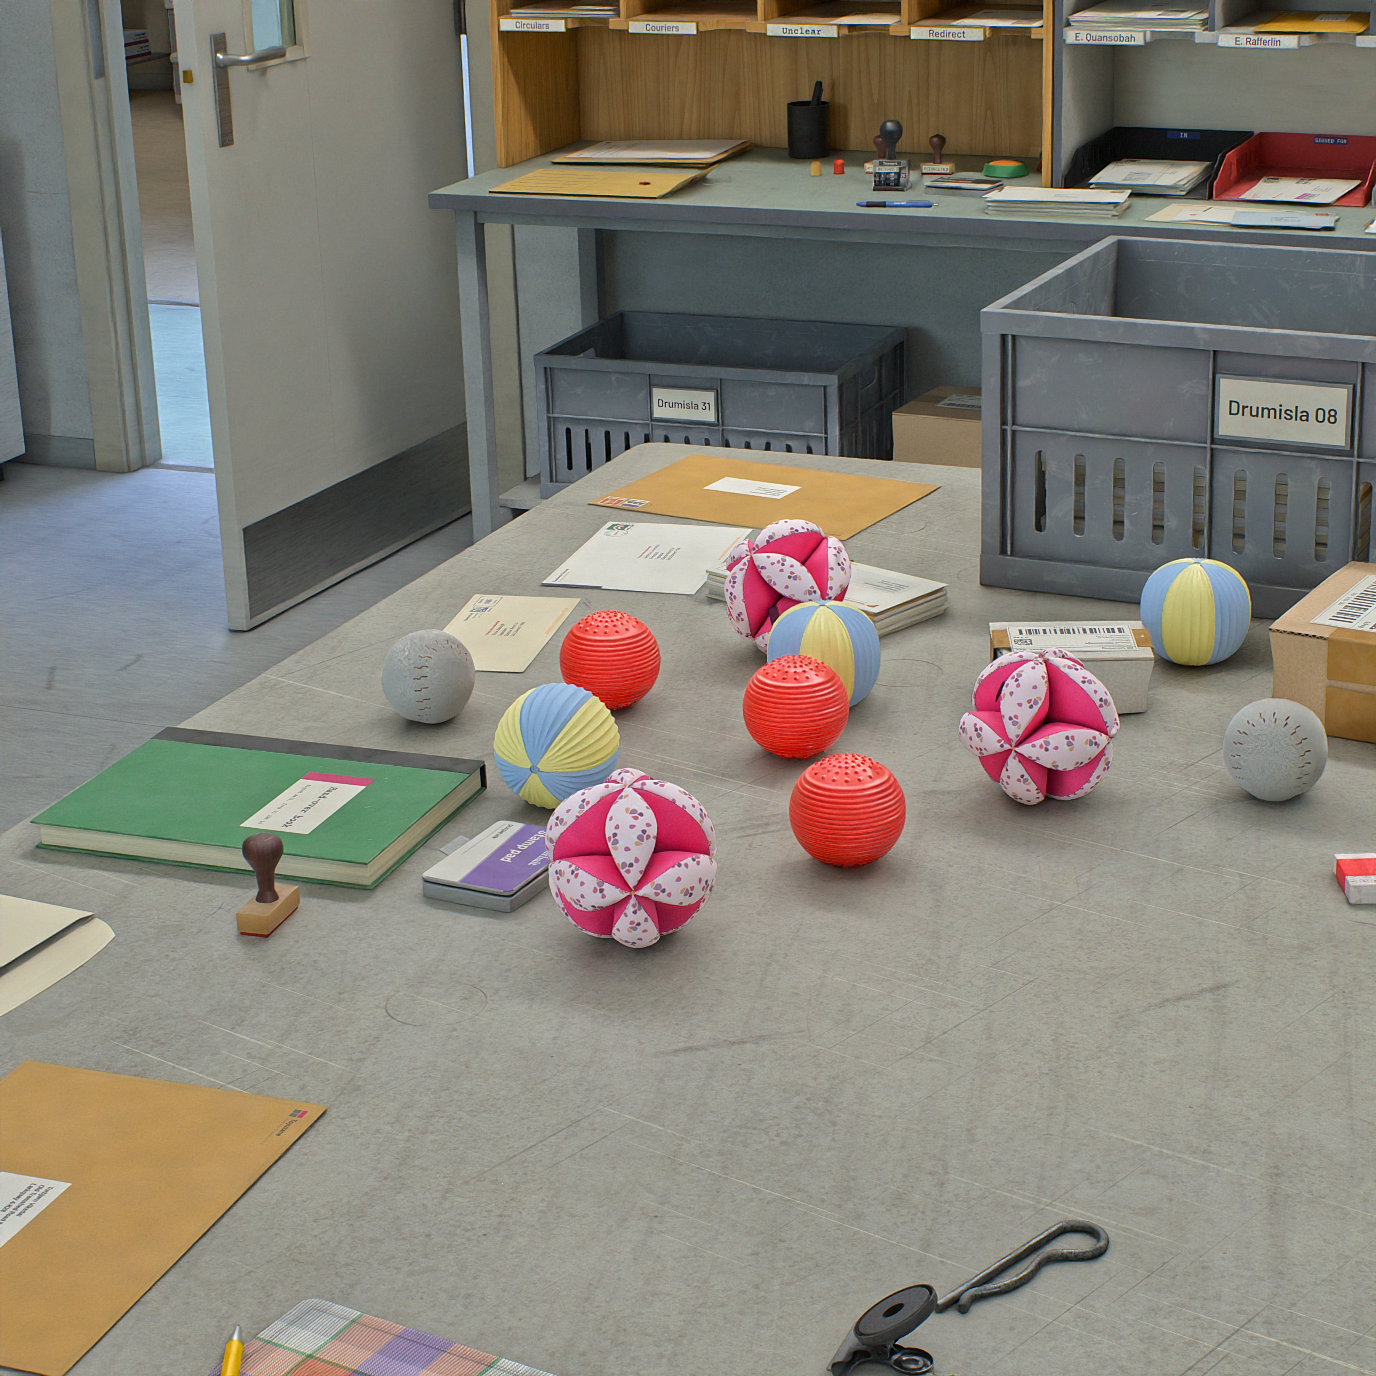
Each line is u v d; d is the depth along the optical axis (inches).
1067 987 77.25
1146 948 79.42
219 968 80.01
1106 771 88.82
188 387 277.23
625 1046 74.74
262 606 205.89
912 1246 64.84
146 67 484.29
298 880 85.64
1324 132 196.89
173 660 199.72
